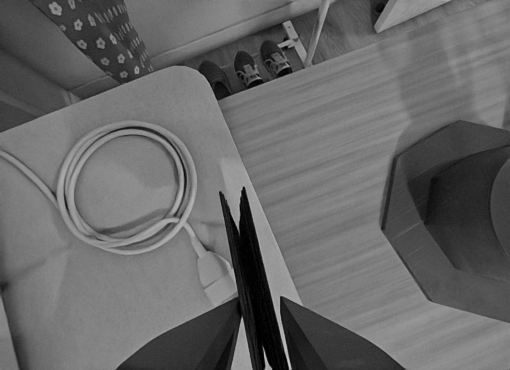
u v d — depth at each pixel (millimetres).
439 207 244
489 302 247
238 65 918
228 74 1086
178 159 250
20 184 256
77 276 239
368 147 285
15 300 238
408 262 255
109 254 242
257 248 121
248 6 975
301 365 96
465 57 298
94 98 269
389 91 295
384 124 288
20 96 752
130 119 264
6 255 245
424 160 271
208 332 82
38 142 263
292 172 283
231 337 107
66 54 861
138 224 246
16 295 238
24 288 239
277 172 283
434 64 298
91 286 238
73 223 243
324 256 267
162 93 267
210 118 261
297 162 285
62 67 902
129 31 546
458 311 254
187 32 976
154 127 250
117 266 240
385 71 299
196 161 254
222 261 227
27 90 792
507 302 246
